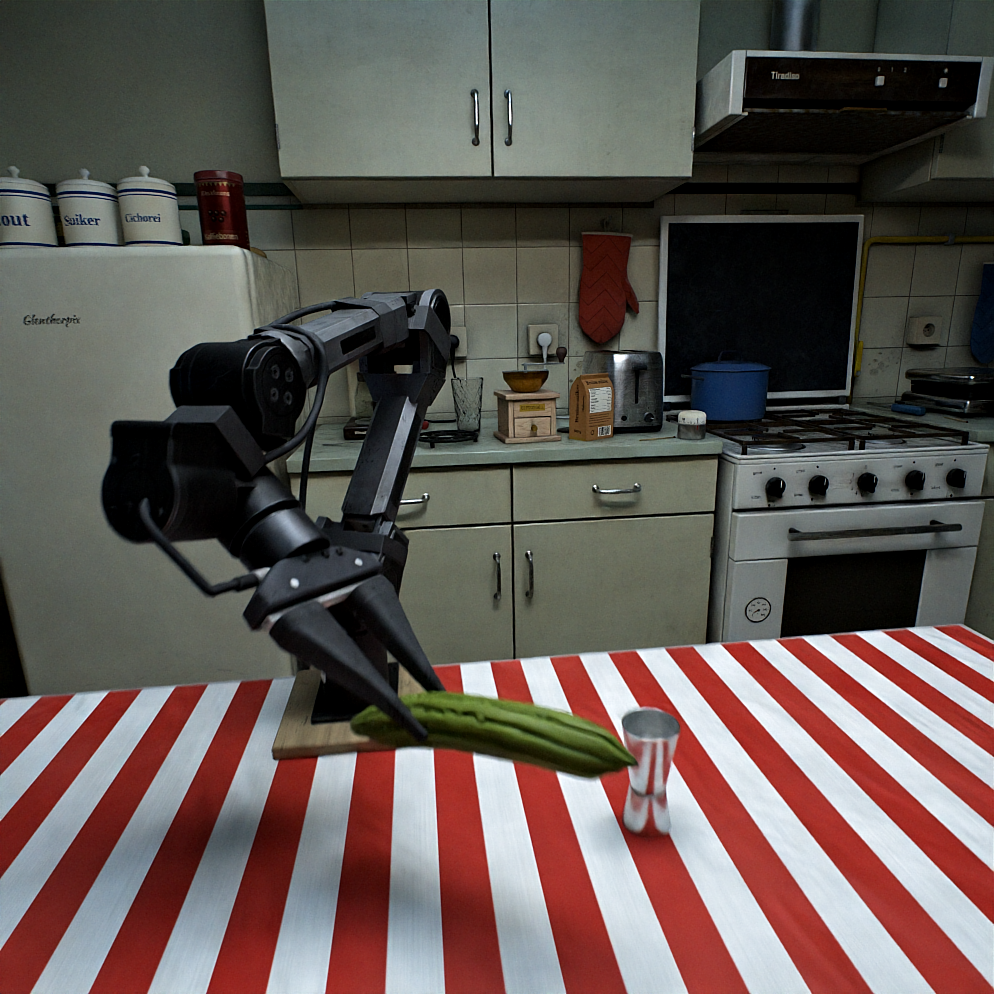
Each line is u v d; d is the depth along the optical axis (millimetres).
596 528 1503
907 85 1413
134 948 407
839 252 1866
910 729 607
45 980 388
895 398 2071
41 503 1304
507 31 1433
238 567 1382
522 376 1480
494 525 1478
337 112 1436
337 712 624
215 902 439
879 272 1962
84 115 1639
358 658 408
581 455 1439
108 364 1253
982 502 1503
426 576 1486
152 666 1417
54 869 470
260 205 1728
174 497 379
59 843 494
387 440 663
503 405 1528
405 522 1449
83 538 1331
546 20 1436
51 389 1253
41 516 1311
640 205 1843
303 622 397
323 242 1770
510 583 1514
